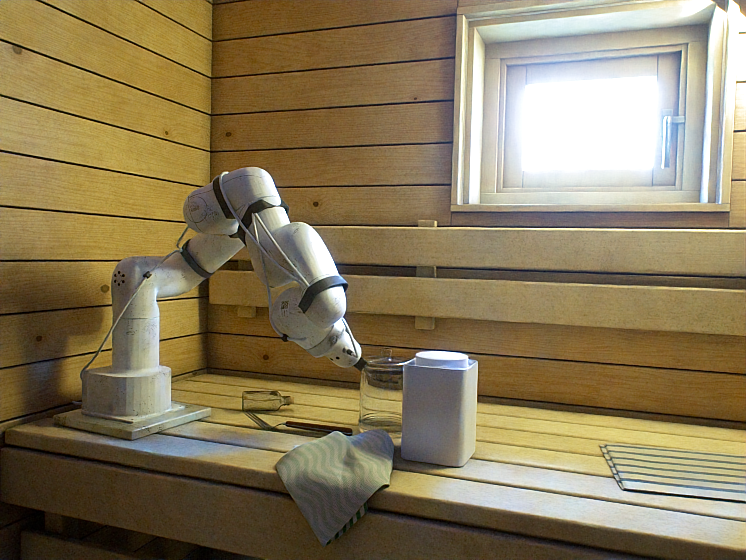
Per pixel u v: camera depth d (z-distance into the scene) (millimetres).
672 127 1407
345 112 1492
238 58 1589
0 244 1079
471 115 1410
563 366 1335
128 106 1348
